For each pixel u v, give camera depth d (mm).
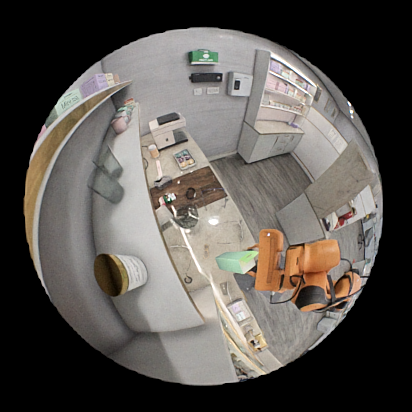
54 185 106
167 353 78
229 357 57
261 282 284
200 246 665
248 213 1675
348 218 985
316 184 776
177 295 205
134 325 155
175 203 759
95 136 338
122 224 263
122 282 128
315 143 1363
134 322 160
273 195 1781
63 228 128
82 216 222
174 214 733
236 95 970
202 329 171
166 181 764
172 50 244
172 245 666
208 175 835
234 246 661
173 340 132
